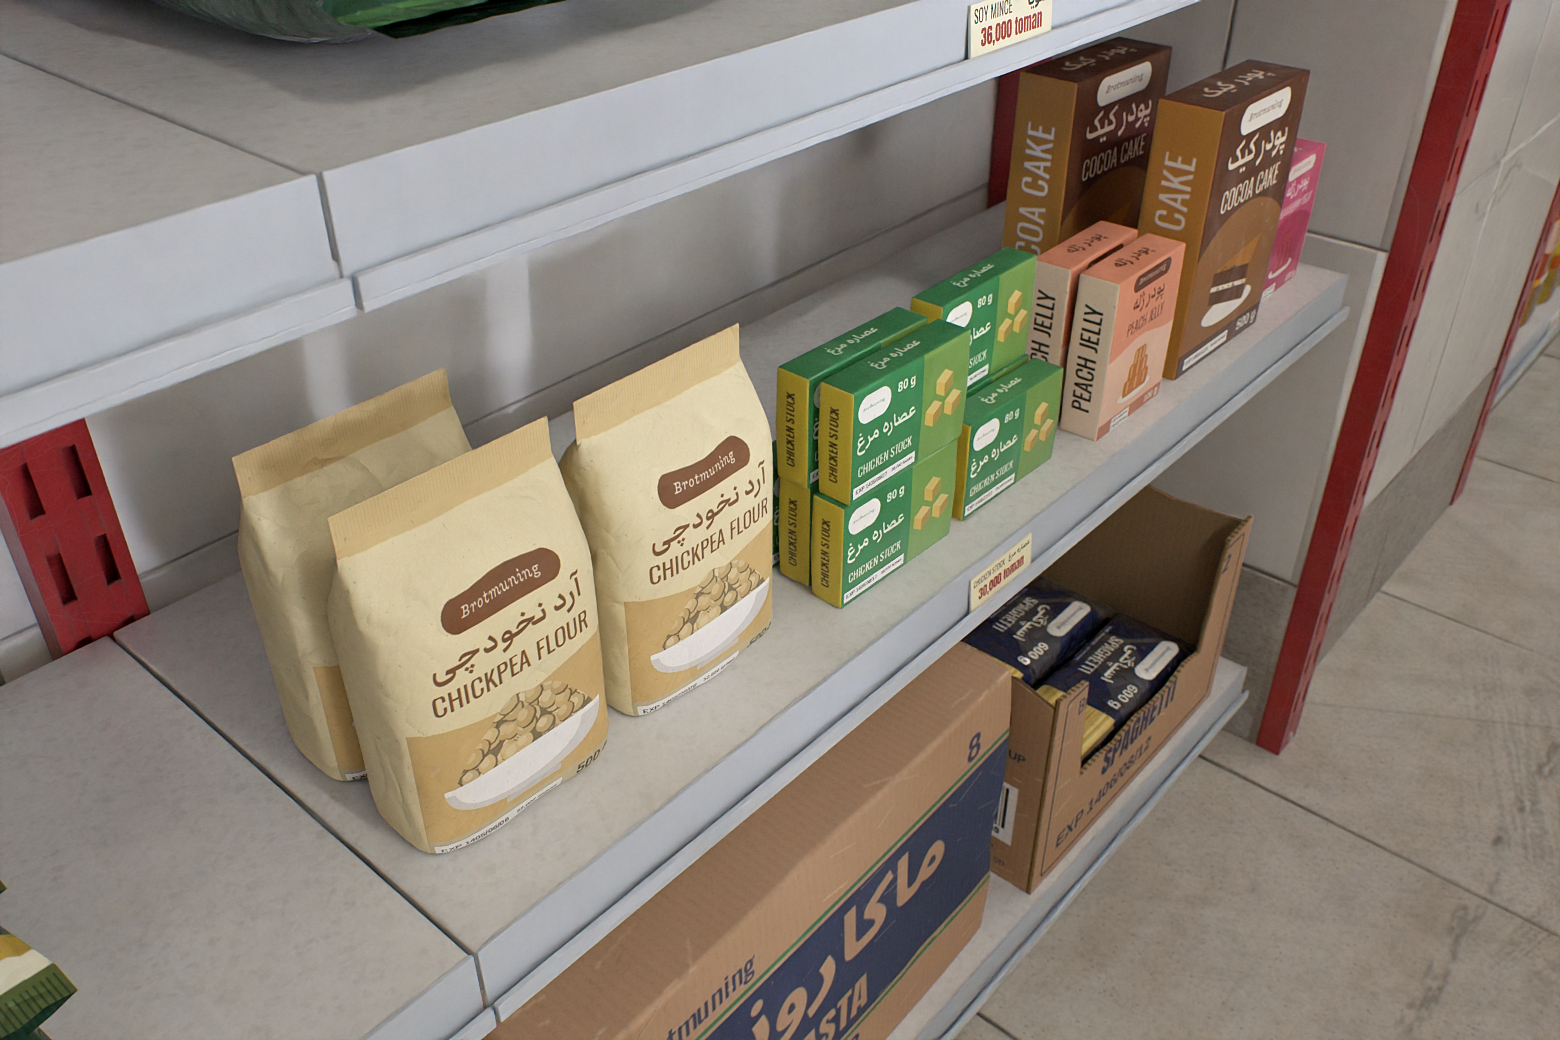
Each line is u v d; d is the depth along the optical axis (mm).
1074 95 829
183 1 414
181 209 306
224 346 313
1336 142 1041
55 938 497
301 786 564
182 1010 471
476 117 365
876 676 656
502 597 490
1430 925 1158
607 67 408
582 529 523
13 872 524
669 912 681
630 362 911
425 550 473
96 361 298
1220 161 793
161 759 577
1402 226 1036
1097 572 1232
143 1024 466
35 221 299
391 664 469
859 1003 837
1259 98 802
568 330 854
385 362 753
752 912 681
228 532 715
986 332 722
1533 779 1307
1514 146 1250
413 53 423
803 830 730
